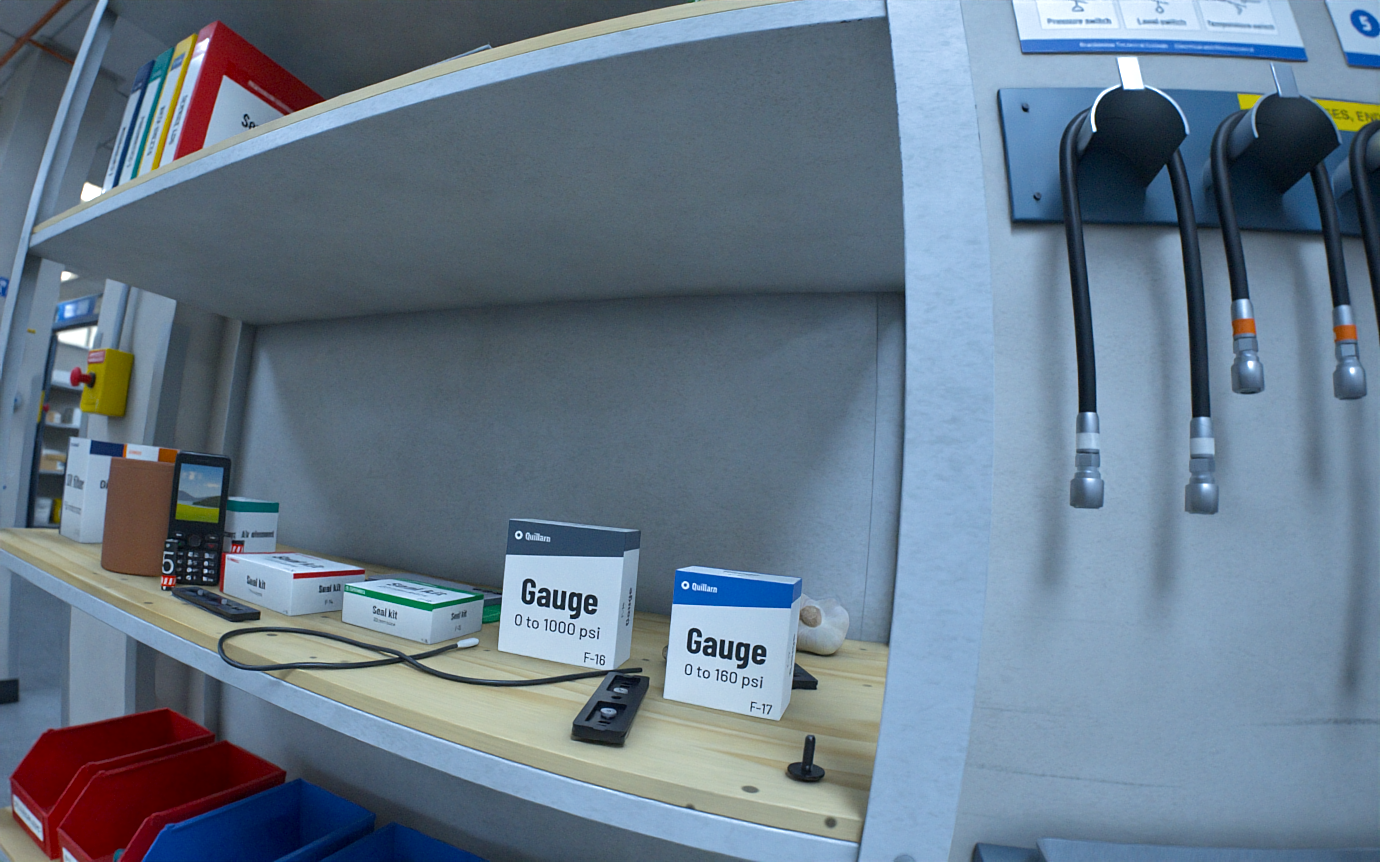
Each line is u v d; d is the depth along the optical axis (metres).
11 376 0.723
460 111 0.411
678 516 0.743
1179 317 0.540
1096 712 0.532
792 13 0.299
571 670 0.463
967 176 0.252
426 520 0.894
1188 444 0.525
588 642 0.477
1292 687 0.443
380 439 0.949
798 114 0.377
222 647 0.406
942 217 0.255
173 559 0.547
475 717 0.344
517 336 0.868
